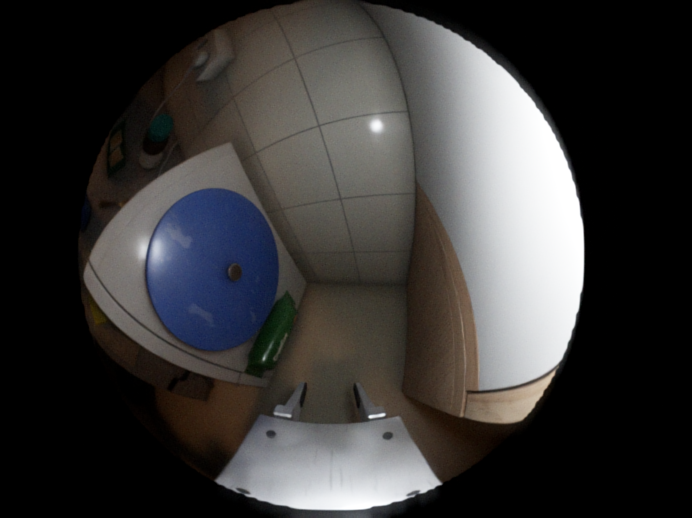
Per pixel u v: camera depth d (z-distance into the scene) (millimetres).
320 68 115
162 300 75
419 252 255
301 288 471
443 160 96
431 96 64
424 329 181
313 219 352
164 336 103
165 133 110
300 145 230
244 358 237
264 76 124
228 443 137
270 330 274
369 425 53
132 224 71
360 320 409
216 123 195
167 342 107
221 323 135
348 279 491
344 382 293
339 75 123
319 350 373
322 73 123
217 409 236
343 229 352
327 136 210
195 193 107
